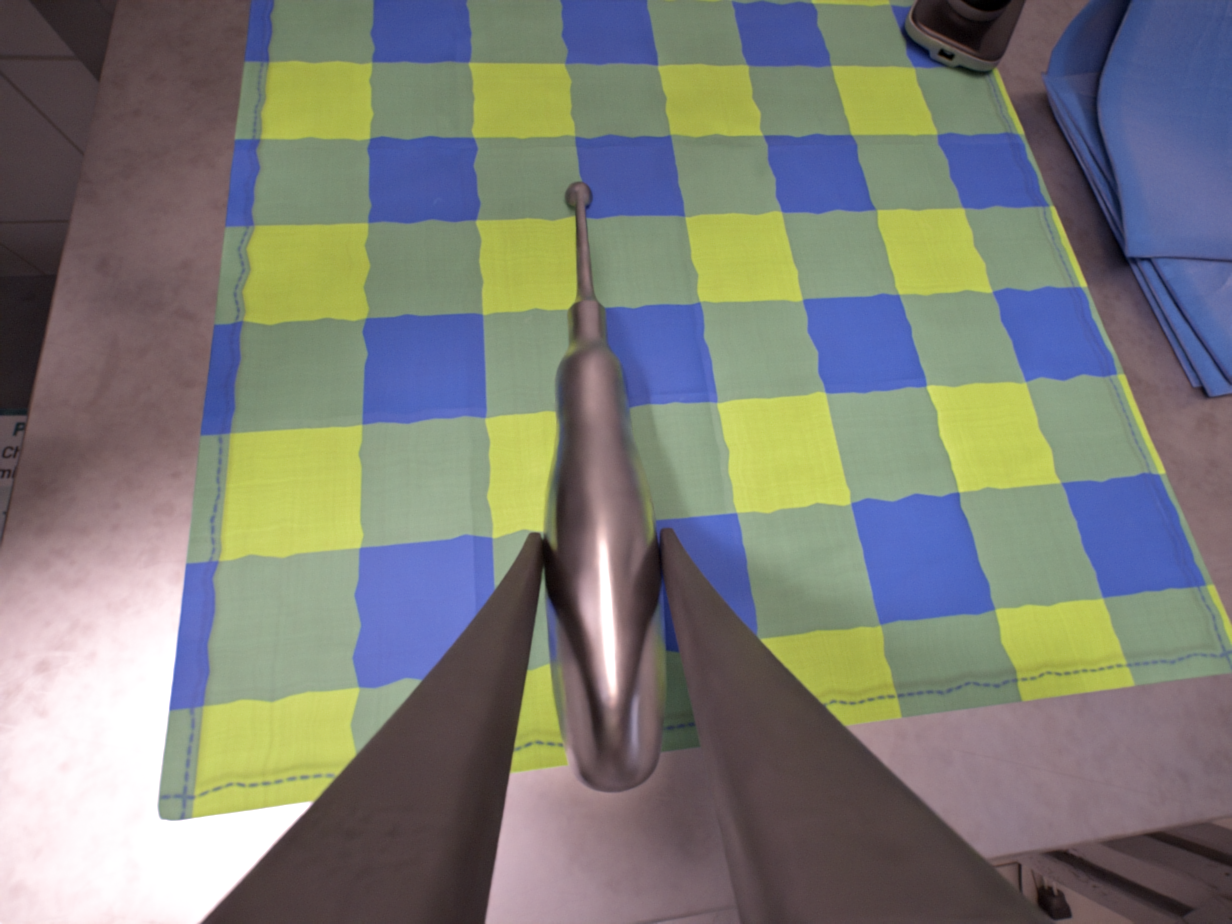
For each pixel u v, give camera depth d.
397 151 0.184
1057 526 0.165
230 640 0.136
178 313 0.161
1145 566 0.164
